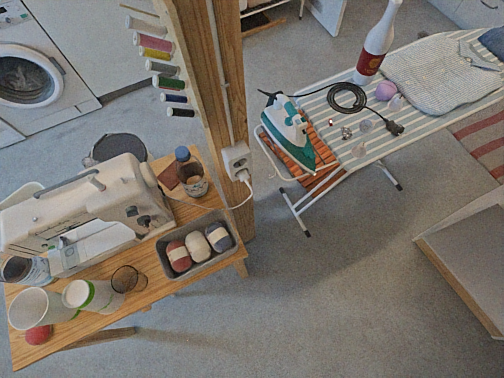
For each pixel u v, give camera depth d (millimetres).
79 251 861
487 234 1529
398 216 1706
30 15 1466
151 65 457
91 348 1481
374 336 1449
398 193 1767
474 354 1399
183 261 846
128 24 389
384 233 1667
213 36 410
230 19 408
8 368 1458
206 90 503
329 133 927
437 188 1770
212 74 478
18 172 1946
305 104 981
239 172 742
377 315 1489
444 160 1848
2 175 1942
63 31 1596
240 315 1516
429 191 1764
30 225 675
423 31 2351
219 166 759
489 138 1896
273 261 1626
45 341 825
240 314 1518
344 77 1024
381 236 1660
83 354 1471
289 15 2504
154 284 886
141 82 2178
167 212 878
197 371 1418
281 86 2168
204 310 1534
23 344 831
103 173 722
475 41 1071
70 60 1743
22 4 1415
